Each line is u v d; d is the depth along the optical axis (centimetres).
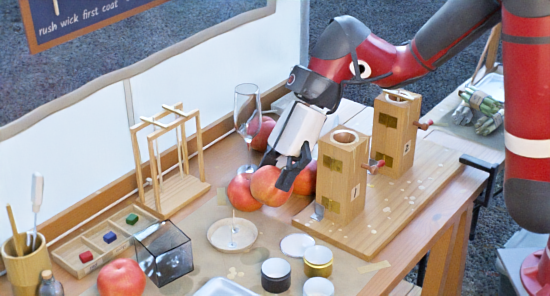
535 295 139.9
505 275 210.1
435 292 167.3
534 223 114.3
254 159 160.7
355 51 129.2
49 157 140.4
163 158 153.5
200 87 171.3
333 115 177.8
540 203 111.4
